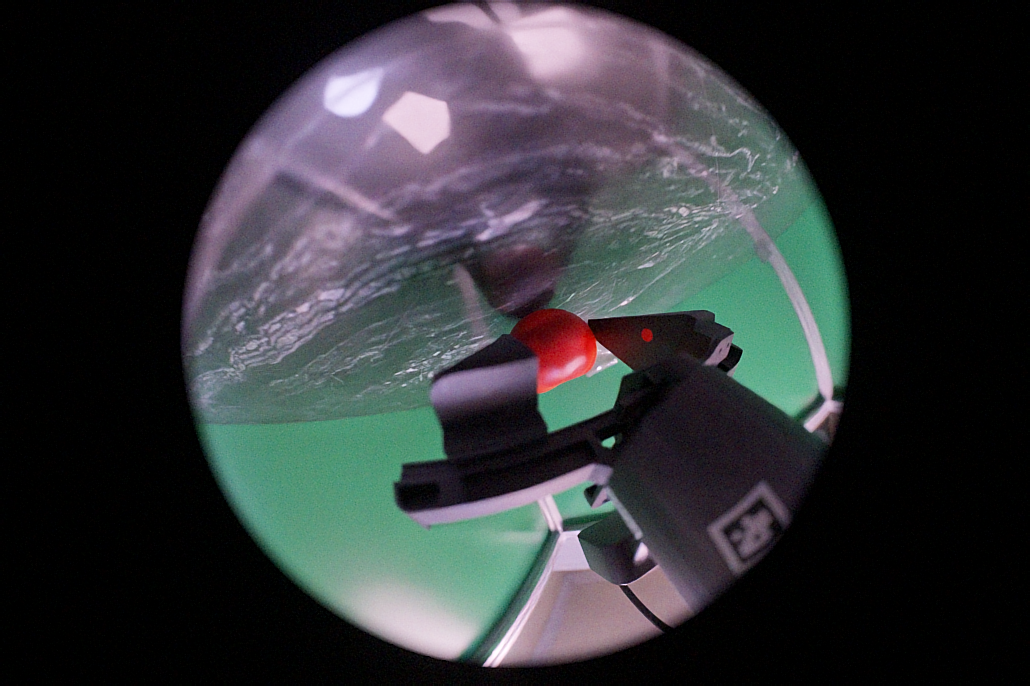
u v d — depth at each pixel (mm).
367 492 225
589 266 116
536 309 148
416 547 221
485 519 381
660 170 56
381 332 95
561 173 52
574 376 123
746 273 400
